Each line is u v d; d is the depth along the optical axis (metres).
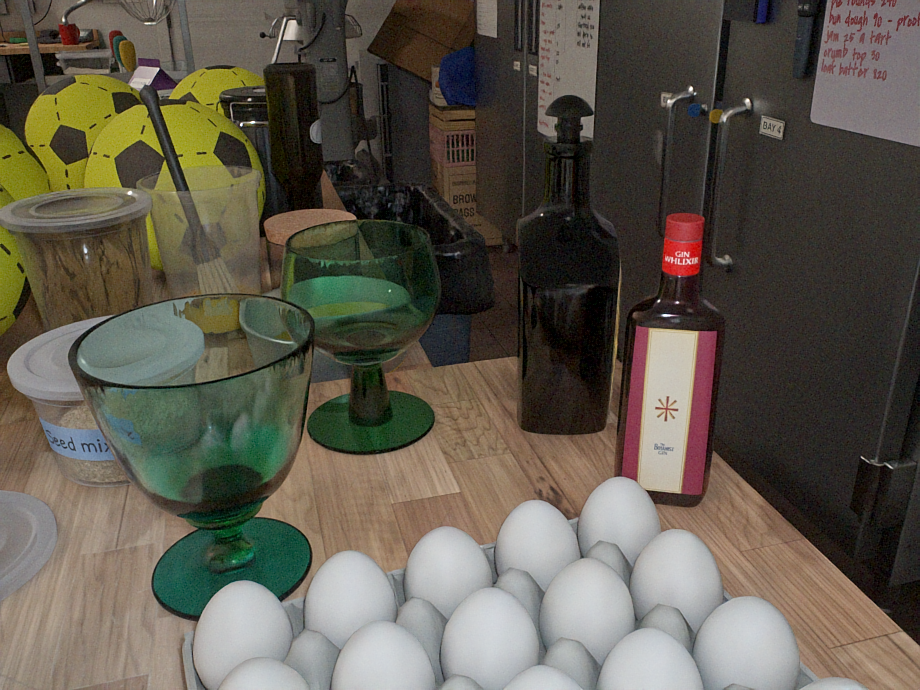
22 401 0.684
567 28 2.566
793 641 0.332
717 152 1.688
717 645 0.333
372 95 4.233
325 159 3.587
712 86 1.779
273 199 1.088
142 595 0.434
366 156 4.015
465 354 1.467
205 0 4.400
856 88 1.363
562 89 2.666
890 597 1.618
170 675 0.384
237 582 0.353
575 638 0.351
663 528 0.479
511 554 0.394
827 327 1.512
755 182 1.672
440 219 1.568
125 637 0.407
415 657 0.325
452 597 0.372
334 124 3.541
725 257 1.800
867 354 1.419
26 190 0.887
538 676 0.301
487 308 1.402
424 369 0.680
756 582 0.435
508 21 3.104
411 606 0.357
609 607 0.349
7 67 3.864
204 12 4.421
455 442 0.572
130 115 0.885
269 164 1.069
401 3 4.034
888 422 1.402
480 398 0.631
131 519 0.496
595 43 2.384
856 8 1.341
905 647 0.391
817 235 1.507
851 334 1.452
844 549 1.541
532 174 3.054
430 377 0.666
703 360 0.452
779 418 1.692
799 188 1.540
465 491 0.517
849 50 1.368
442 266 1.354
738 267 1.767
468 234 1.413
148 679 0.382
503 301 3.334
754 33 1.615
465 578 0.374
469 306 1.388
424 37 3.999
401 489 0.520
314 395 0.641
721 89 1.782
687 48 1.859
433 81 3.816
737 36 1.670
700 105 1.834
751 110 1.656
